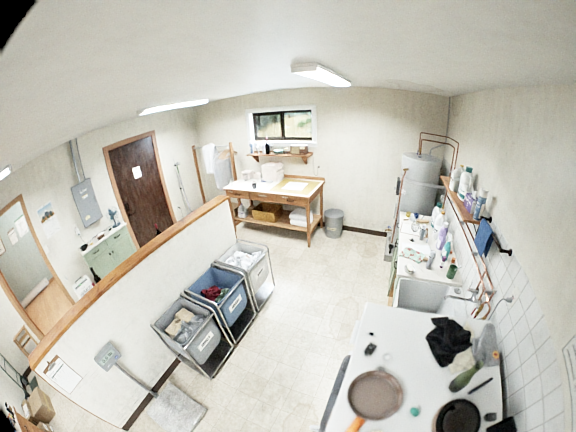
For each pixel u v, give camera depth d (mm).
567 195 442
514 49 329
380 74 1559
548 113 491
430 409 541
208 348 1637
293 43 775
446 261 1812
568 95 307
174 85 1252
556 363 315
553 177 535
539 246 633
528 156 737
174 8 272
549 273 528
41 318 1619
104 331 1048
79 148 1846
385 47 773
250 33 590
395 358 758
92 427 767
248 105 3455
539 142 617
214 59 857
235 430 1299
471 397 529
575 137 341
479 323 822
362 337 864
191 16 346
